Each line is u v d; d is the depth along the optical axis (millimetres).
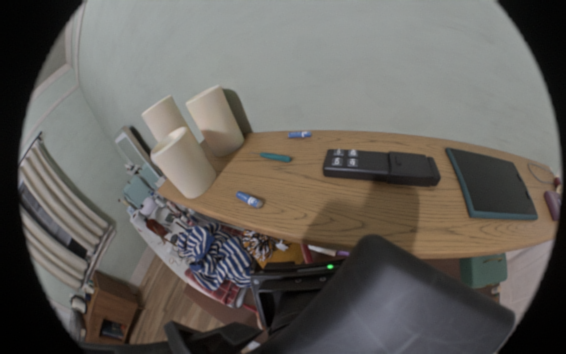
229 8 153
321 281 113
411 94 181
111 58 242
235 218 192
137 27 165
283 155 245
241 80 262
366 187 178
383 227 139
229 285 458
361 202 166
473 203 104
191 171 213
